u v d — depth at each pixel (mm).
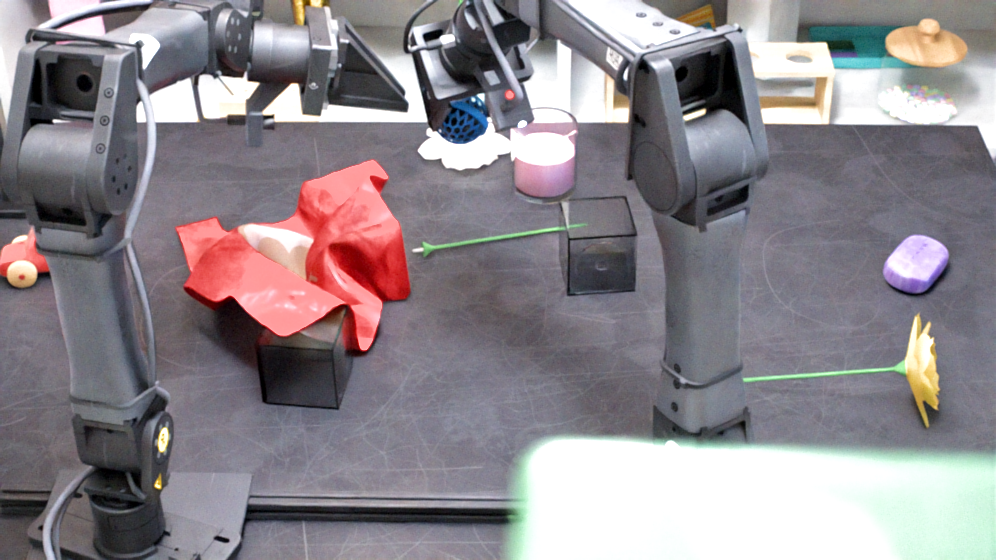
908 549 82
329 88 1488
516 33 1349
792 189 1892
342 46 1438
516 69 1469
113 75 1145
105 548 1351
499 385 1595
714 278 1199
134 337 1268
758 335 1656
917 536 83
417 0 2480
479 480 1480
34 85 1189
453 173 1934
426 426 1545
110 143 1145
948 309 1688
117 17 2512
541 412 1559
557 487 87
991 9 2454
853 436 1521
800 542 83
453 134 1525
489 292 1728
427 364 1625
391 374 1613
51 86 1184
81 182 1145
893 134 1997
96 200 1151
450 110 1528
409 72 2375
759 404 1563
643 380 1598
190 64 1315
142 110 2294
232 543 1364
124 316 1244
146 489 1311
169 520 1380
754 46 2222
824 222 1832
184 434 1540
